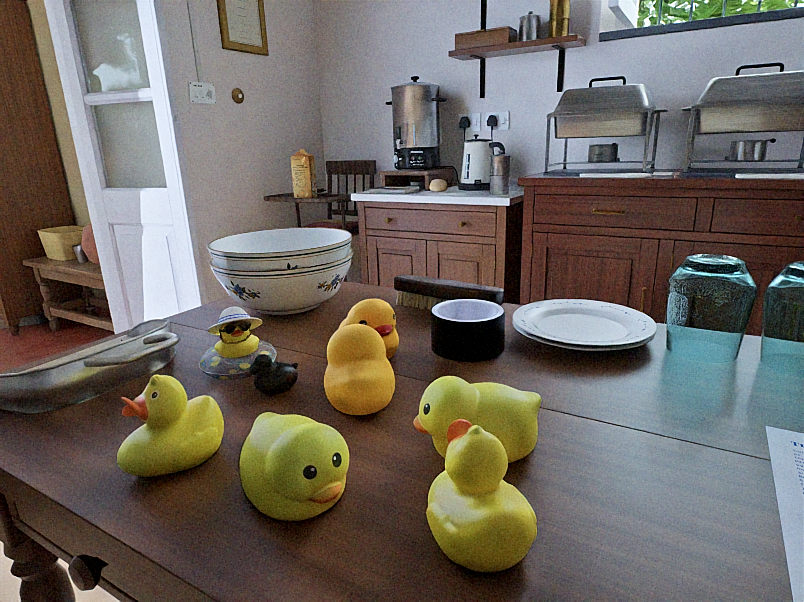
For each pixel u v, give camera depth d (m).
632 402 0.505
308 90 2.771
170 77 1.876
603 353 0.622
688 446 0.431
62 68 2.068
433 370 0.591
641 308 1.761
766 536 0.333
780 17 1.772
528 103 2.293
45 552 0.621
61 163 3.107
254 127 2.481
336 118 2.835
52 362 0.646
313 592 0.302
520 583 0.303
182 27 2.092
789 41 1.790
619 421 0.472
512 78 2.299
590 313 0.723
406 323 0.747
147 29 1.822
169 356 0.637
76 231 2.847
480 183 2.247
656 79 2.021
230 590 0.305
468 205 2.066
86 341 2.865
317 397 0.536
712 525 0.343
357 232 2.622
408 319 0.764
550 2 2.040
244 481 0.370
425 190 2.351
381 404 0.491
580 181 1.765
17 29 2.798
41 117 2.949
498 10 2.251
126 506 0.380
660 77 2.012
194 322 0.782
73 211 3.185
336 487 0.346
